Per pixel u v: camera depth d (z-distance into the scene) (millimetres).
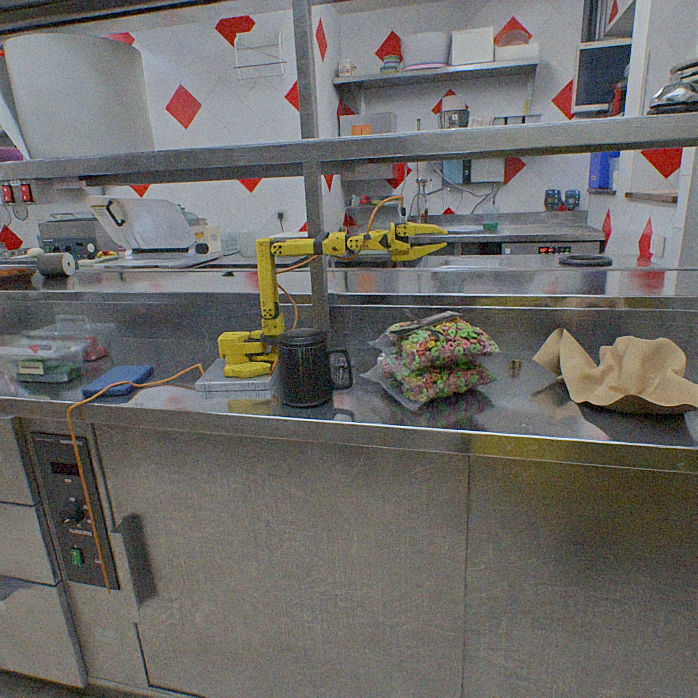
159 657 1115
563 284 1110
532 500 806
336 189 3897
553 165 3779
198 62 3261
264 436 837
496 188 3870
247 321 1212
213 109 3329
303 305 1164
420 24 3717
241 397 906
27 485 1013
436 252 3568
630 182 2724
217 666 1077
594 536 798
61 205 3835
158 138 3483
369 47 3847
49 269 1534
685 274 1156
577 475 775
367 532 875
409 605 901
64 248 3054
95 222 2999
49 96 1122
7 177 1190
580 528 800
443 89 3809
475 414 798
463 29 3660
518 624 884
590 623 847
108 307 1299
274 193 3398
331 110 3704
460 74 3554
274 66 3154
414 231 892
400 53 3807
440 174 3868
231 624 1027
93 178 1303
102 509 1011
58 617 1117
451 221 4048
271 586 969
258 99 3238
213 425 856
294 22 939
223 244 3601
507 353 1069
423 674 941
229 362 971
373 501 853
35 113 1140
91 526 1029
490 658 921
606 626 842
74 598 1117
